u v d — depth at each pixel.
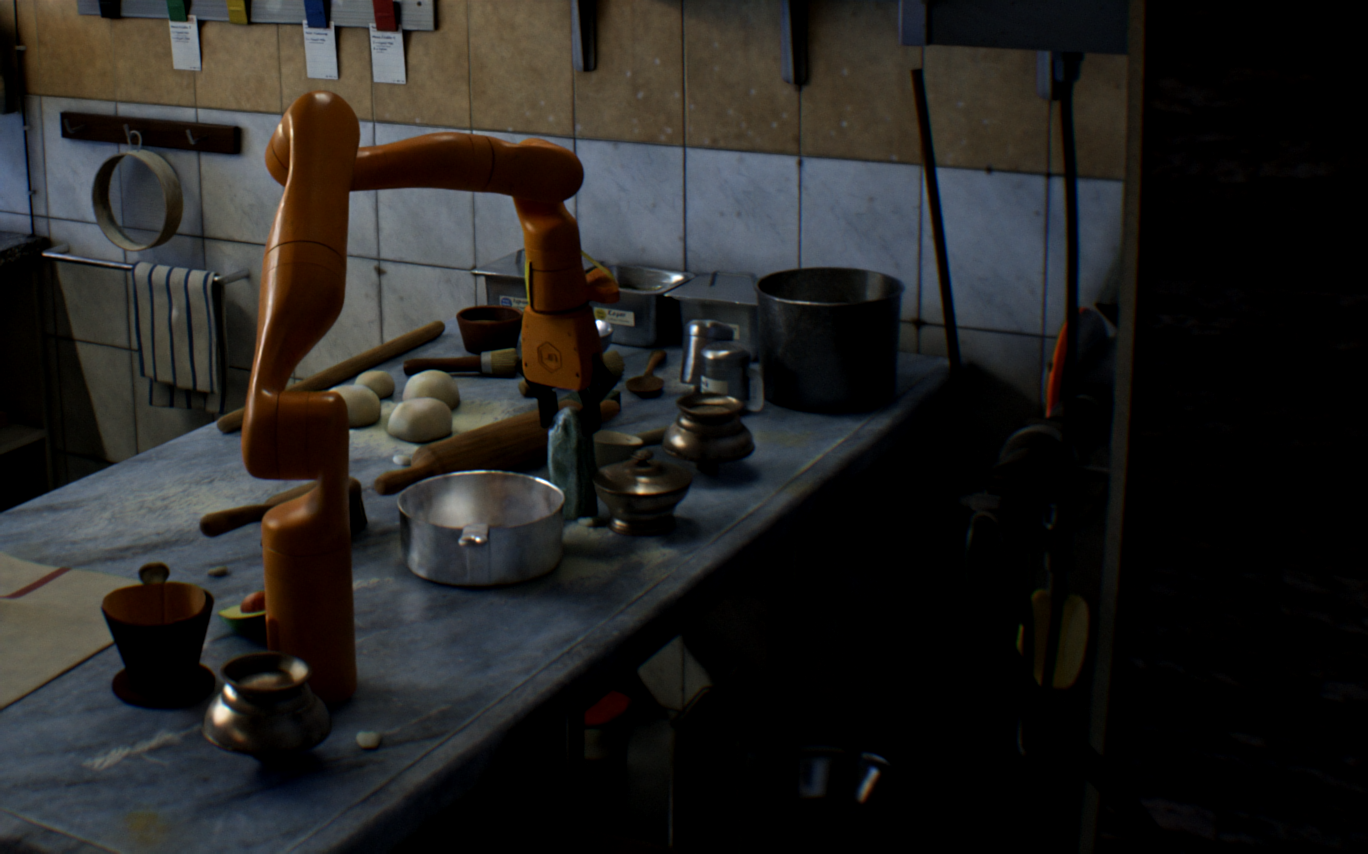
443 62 3.694
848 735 3.426
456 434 2.961
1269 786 1.153
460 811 2.228
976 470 3.224
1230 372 1.138
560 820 2.202
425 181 2.433
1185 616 1.173
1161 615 1.181
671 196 3.472
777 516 2.568
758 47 3.338
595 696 2.239
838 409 2.973
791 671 2.720
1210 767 1.174
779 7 3.305
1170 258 1.150
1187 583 1.169
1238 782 1.165
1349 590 1.111
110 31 4.139
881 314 2.962
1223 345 1.138
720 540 2.487
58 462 4.422
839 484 2.737
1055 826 3.223
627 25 3.470
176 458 2.898
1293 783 1.144
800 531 2.698
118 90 4.150
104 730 2.041
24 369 4.407
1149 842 1.127
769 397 3.040
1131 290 1.165
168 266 4.053
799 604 2.719
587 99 3.537
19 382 4.423
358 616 2.318
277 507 2.109
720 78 3.386
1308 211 1.099
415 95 3.740
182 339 4.028
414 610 2.329
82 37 4.185
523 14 3.584
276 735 1.903
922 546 3.223
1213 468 1.151
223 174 4.027
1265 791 1.155
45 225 4.329
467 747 1.970
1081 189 3.058
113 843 1.806
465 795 2.015
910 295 3.249
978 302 3.183
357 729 2.029
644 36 3.455
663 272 3.467
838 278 3.149
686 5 3.401
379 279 3.851
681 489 2.513
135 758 1.977
